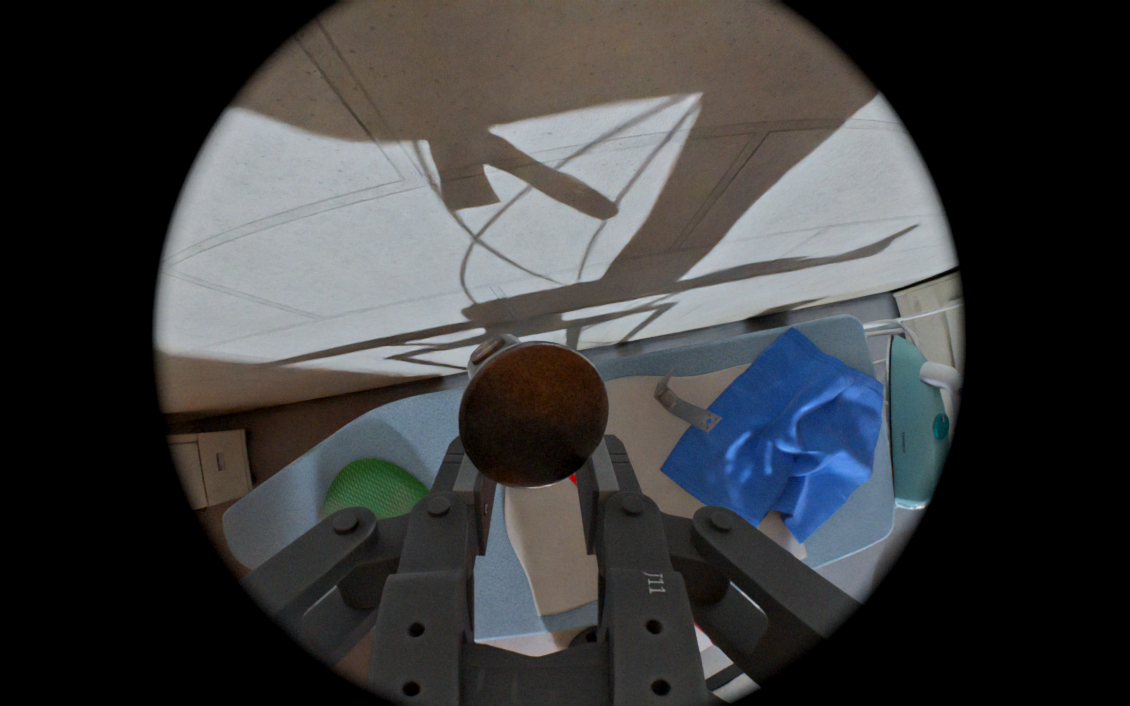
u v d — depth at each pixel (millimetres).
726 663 360
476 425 84
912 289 1258
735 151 210
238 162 135
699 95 157
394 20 97
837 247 492
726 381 502
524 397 86
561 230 284
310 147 142
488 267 335
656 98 156
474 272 341
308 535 63
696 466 479
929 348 1210
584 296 521
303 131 132
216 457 1154
